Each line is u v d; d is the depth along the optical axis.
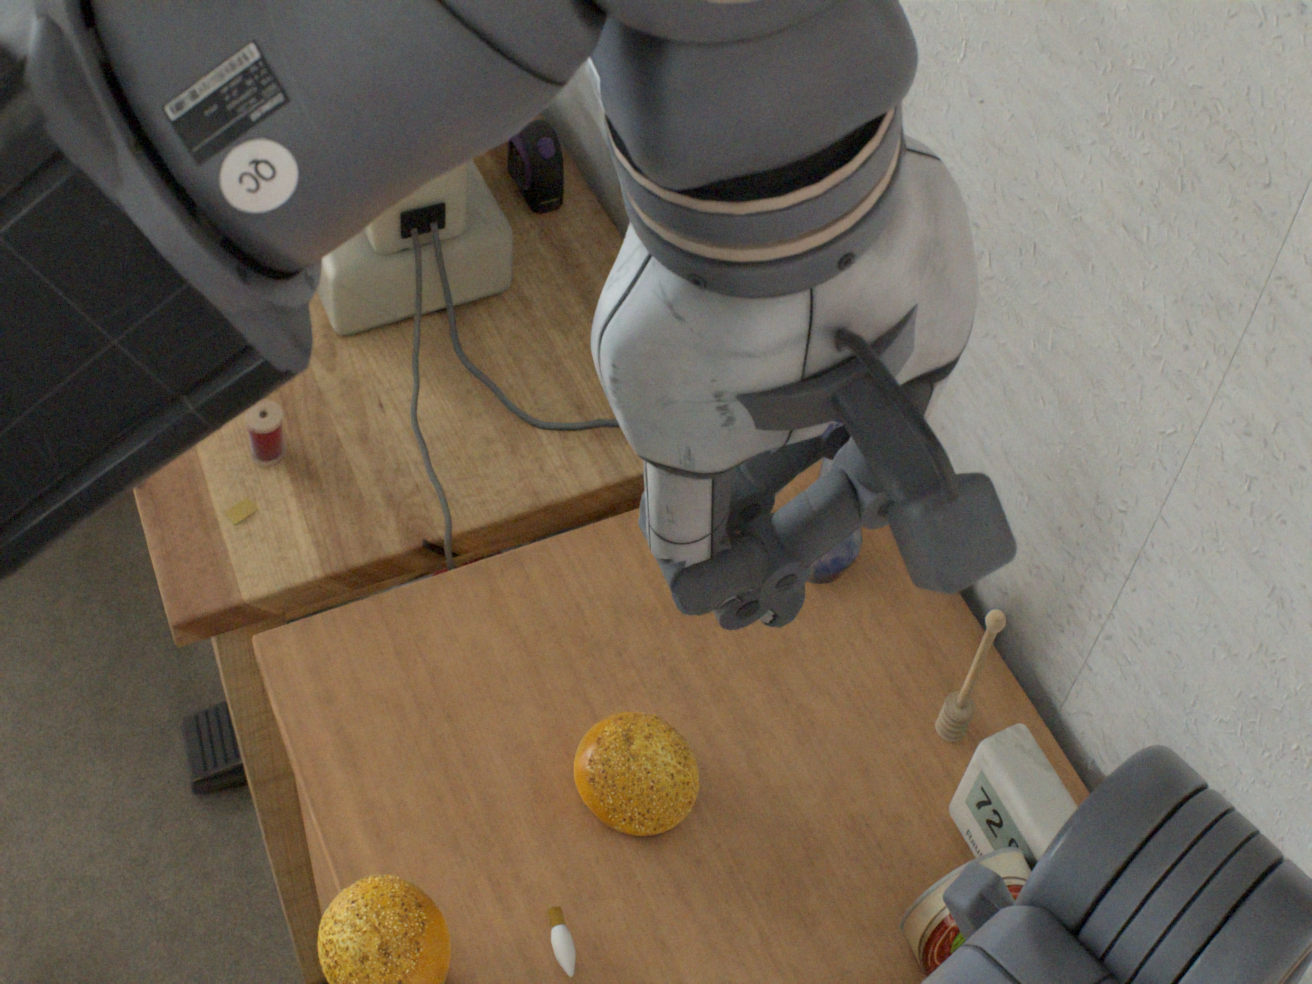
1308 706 0.687
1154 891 0.307
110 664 1.862
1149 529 0.782
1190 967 0.300
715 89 0.229
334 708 0.855
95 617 1.907
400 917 0.726
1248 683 0.729
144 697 1.836
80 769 1.756
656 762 0.811
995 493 0.271
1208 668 0.759
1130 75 0.701
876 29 0.229
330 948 0.726
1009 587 0.931
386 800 0.819
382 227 1.150
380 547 1.076
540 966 0.763
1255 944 0.292
